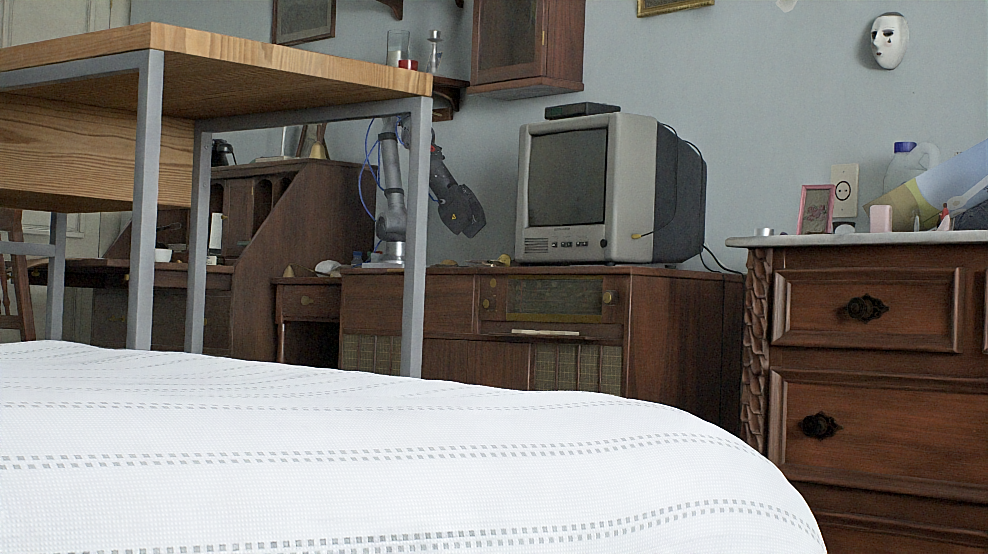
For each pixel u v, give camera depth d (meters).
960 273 2.927
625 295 3.689
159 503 0.798
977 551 2.888
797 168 3.907
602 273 3.742
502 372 4.001
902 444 3.020
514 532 0.916
